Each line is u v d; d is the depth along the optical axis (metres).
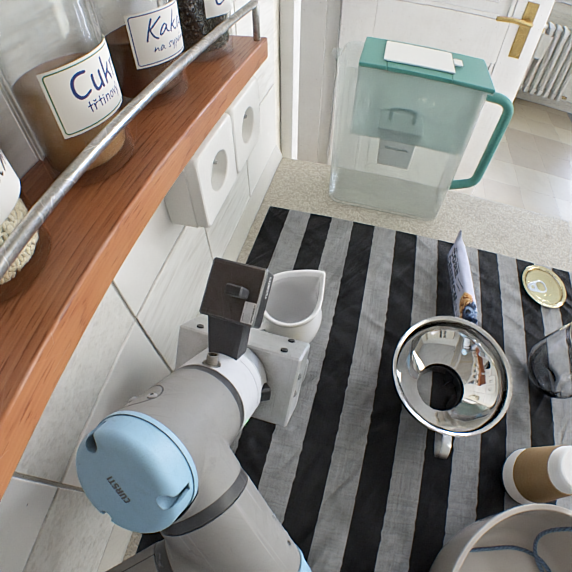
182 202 0.326
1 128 0.147
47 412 0.219
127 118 0.137
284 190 0.648
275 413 0.303
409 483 0.383
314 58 1.278
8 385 0.104
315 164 0.691
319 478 0.388
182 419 0.185
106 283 0.145
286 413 0.301
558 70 2.346
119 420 0.168
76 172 0.117
